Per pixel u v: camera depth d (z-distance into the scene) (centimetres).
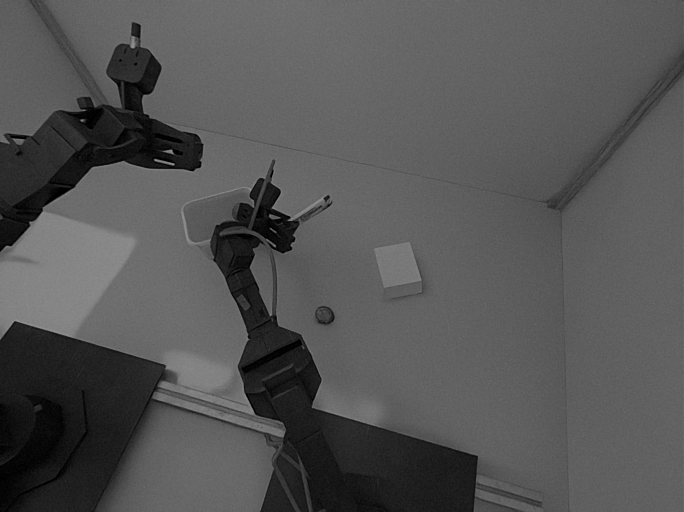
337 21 79.1
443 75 83.2
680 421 52.1
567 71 75.5
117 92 115.6
